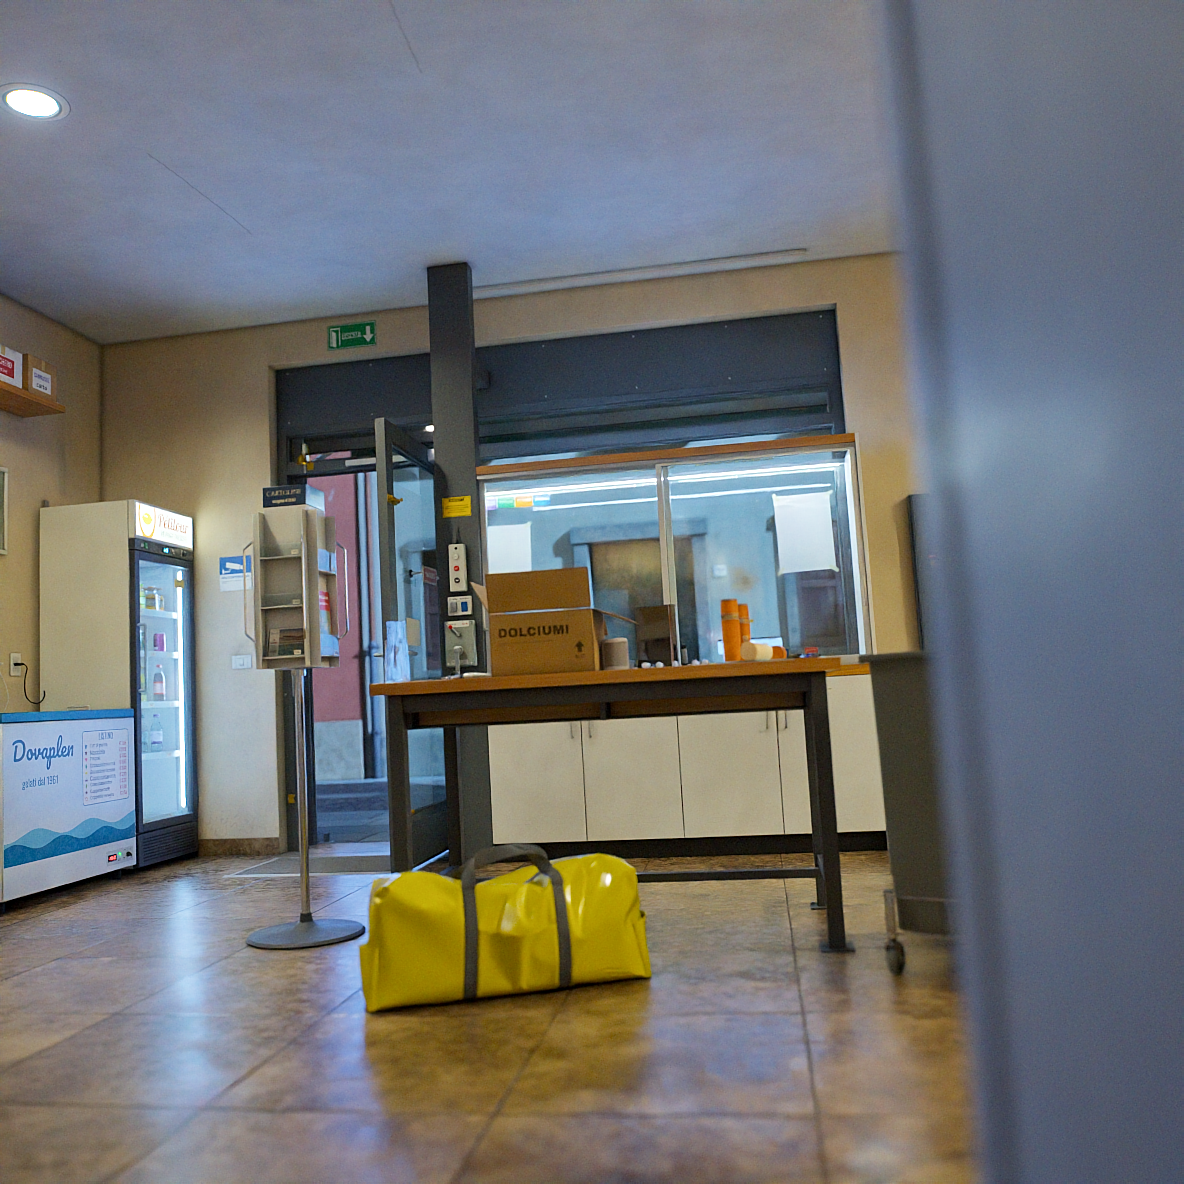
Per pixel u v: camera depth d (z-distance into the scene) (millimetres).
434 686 3364
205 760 6023
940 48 630
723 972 2962
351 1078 2268
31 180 4381
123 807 5259
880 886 4056
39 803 4640
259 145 4228
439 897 2827
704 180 4741
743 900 3946
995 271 544
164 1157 1897
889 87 848
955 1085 2039
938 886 2780
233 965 3343
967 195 592
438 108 4041
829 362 5752
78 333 6170
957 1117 1889
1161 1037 380
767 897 3976
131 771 5351
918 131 789
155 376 6307
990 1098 725
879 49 882
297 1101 2147
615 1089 2127
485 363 6076
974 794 739
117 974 3291
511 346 6060
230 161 4338
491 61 3757
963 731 744
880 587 5499
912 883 2824
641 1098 2072
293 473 6207
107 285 5510
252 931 3852
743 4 3509
